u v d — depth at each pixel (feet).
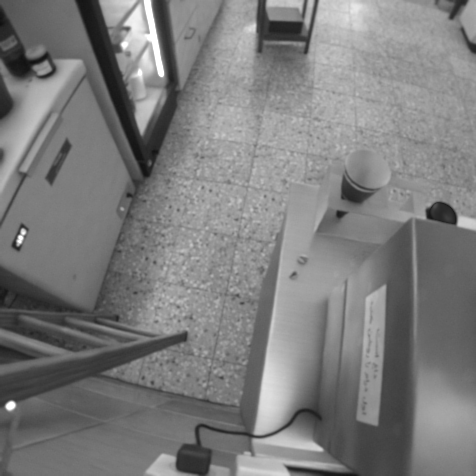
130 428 1.573
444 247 0.985
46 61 2.868
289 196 2.316
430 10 8.936
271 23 6.779
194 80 6.916
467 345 0.853
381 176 1.802
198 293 4.946
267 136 6.240
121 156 5.089
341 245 2.162
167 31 4.756
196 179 5.797
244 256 5.206
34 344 1.609
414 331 0.880
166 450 1.309
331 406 1.444
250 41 7.593
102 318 4.154
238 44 7.527
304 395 1.771
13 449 0.818
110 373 4.420
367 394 1.079
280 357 1.861
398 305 1.004
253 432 1.688
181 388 4.370
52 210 3.272
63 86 2.970
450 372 0.822
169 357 4.545
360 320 1.330
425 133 6.437
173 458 1.107
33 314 2.629
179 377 4.432
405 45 7.857
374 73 7.215
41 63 2.840
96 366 1.680
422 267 0.955
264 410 1.736
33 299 4.831
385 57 7.538
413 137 6.368
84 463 0.887
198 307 4.857
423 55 7.709
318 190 2.290
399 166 6.028
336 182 1.948
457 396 0.793
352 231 2.192
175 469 0.977
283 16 6.796
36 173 2.885
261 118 6.448
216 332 4.708
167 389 4.358
